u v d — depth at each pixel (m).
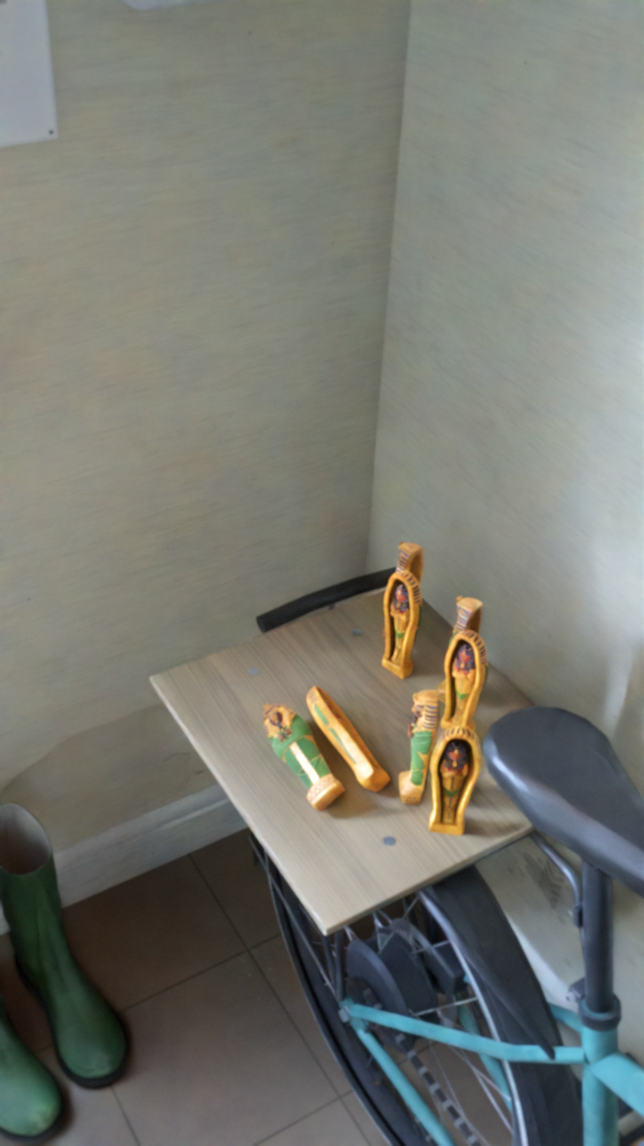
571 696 1.521
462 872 1.258
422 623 1.481
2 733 1.704
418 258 1.524
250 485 1.685
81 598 1.636
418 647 1.444
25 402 1.408
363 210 1.512
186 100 1.295
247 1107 1.725
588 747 1.015
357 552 1.895
